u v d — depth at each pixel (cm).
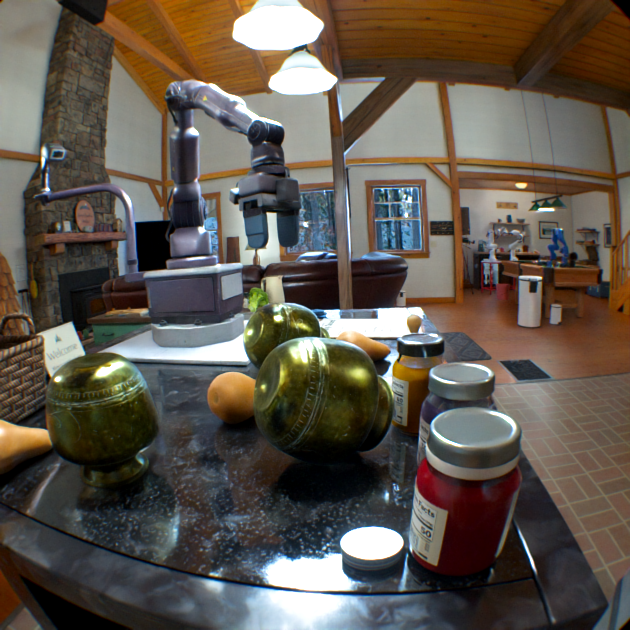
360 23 198.2
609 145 576.8
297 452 34.3
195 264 88.5
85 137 445.5
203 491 33.9
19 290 387.2
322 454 33.9
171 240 89.9
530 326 469.8
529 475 31.1
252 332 62.1
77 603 20.4
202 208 89.4
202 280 86.4
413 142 666.2
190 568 23.5
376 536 25.0
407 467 36.5
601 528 109.6
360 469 37.0
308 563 24.3
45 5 313.0
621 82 197.4
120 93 561.7
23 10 277.3
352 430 33.2
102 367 33.0
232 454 41.2
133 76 582.5
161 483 34.9
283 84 113.8
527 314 470.0
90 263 488.1
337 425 32.7
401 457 38.5
